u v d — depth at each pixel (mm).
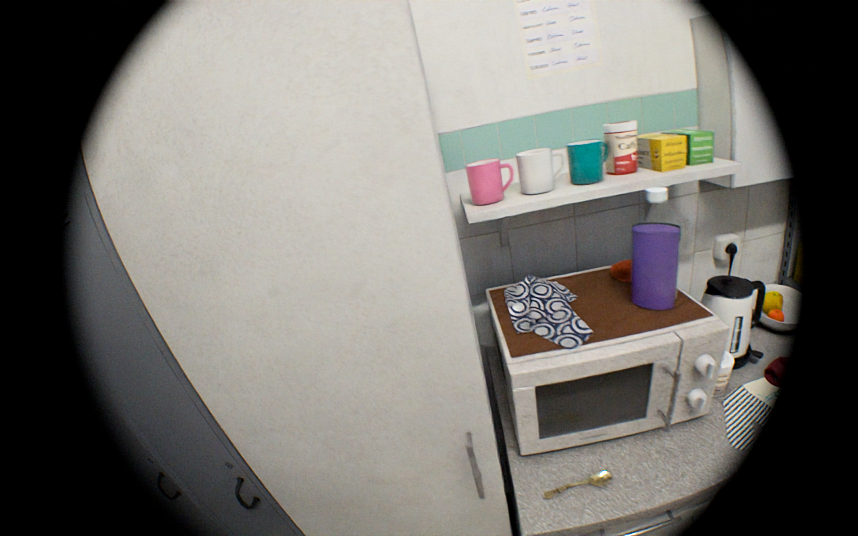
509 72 804
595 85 808
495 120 850
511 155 884
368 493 667
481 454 607
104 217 435
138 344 591
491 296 892
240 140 394
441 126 859
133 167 406
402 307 483
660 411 646
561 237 971
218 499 802
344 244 446
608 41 764
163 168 407
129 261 463
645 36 753
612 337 636
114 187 417
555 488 632
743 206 916
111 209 430
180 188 418
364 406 562
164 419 676
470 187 754
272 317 495
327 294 477
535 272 1017
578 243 977
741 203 913
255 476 744
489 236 974
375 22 343
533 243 980
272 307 488
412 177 410
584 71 796
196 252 455
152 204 427
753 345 807
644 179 672
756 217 928
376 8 337
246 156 402
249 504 798
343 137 393
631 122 696
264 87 370
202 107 378
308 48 354
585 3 731
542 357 637
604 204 930
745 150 712
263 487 760
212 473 749
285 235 443
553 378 617
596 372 611
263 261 458
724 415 656
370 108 379
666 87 800
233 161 404
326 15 340
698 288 1030
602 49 773
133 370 620
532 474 674
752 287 724
